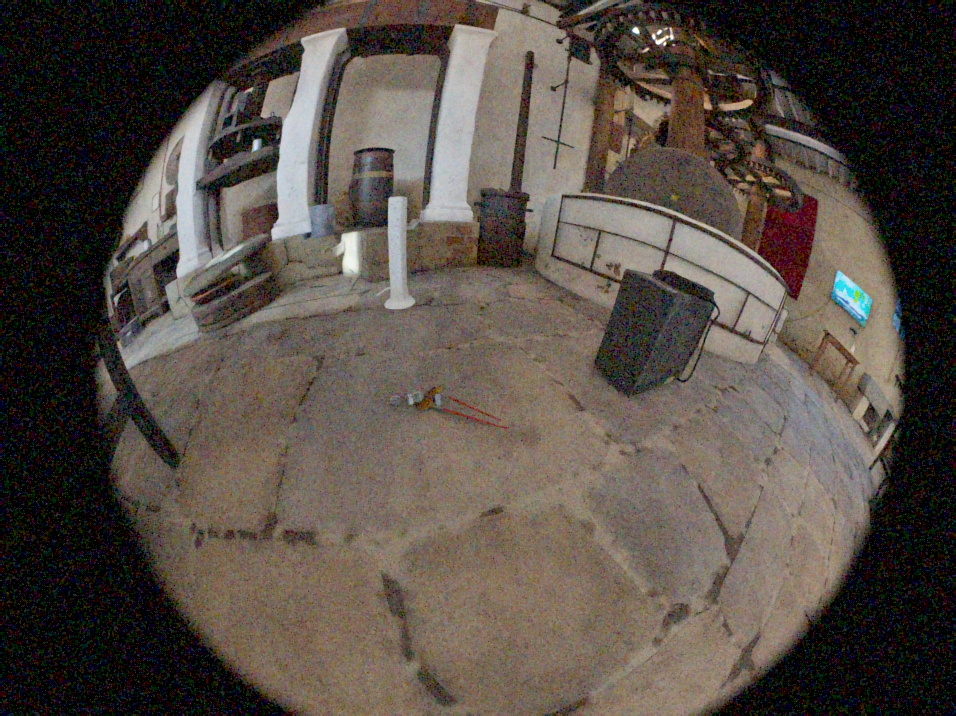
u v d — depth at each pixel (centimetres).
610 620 17.5
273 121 46.8
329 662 7.7
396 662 11.3
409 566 22.8
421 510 29.8
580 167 222.2
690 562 22.4
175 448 16.2
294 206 93.6
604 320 101.6
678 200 102.6
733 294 76.3
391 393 48.6
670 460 40.7
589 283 121.6
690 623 13.4
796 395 77.2
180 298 60.1
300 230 102.6
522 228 153.6
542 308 101.8
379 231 103.1
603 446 43.6
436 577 22.2
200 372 38.2
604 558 25.5
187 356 41.6
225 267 59.9
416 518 28.7
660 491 34.7
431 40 52.2
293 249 101.3
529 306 101.6
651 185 108.8
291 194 87.5
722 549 22.5
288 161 71.9
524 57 108.2
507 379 57.7
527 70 114.7
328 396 44.5
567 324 90.7
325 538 22.6
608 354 62.0
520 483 35.8
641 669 9.6
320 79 40.2
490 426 45.1
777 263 222.9
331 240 110.4
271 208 94.0
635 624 16.2
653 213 81.1
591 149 203.1
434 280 120.3
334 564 19.9
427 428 42.5
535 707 7.2
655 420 50.7
